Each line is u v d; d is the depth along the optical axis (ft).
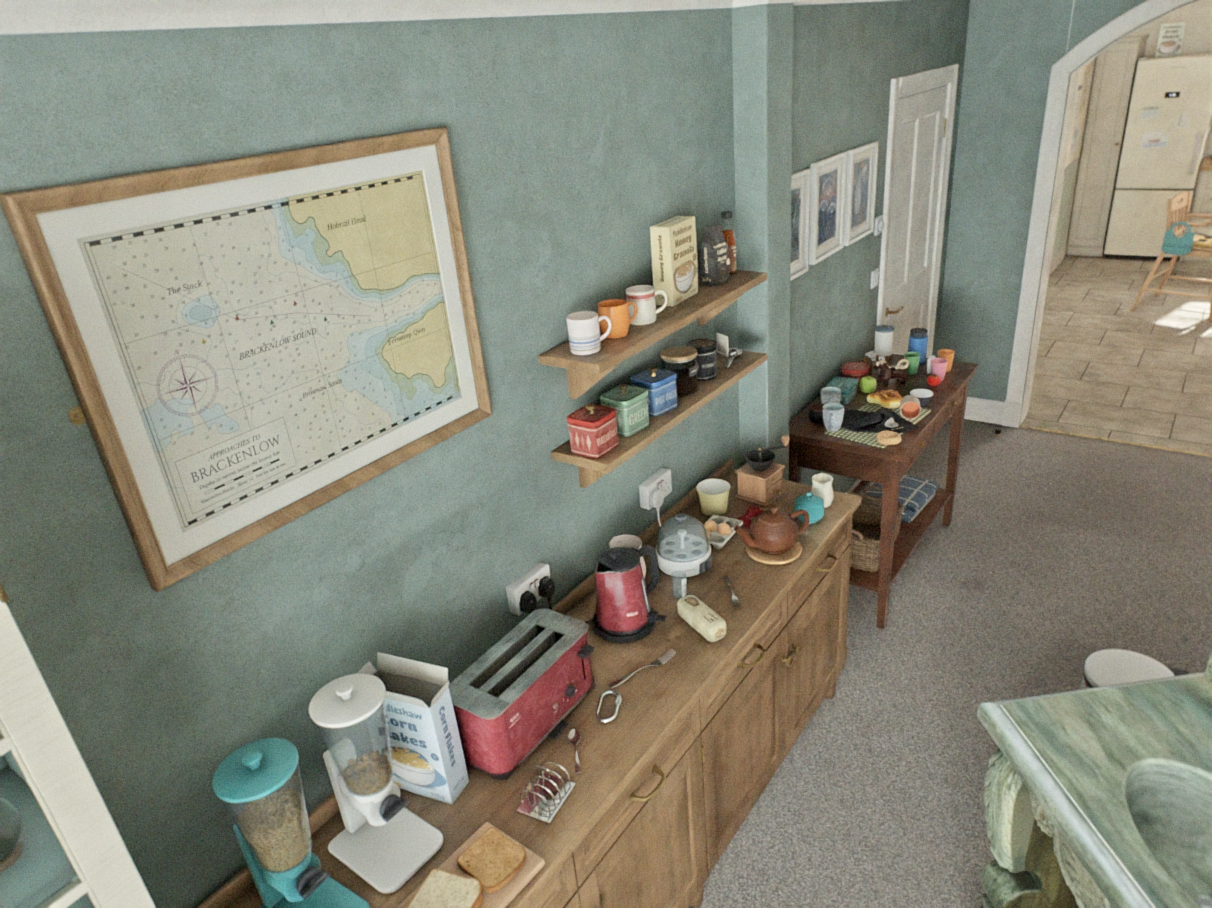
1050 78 14.801
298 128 4.998
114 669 4.729
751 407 10.511
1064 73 14.687
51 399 4.202
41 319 4.098
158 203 4.398
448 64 5.815
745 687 8.035
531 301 6.998
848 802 9.444
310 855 5.124
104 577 4.584
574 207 7.216
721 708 7.652
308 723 5.937
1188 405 17.858
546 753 6.515
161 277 4.490
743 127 9.093
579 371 7.472
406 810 6.074
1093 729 6.481
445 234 6.040
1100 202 28.103
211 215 4.644
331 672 6.017
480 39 6.005
